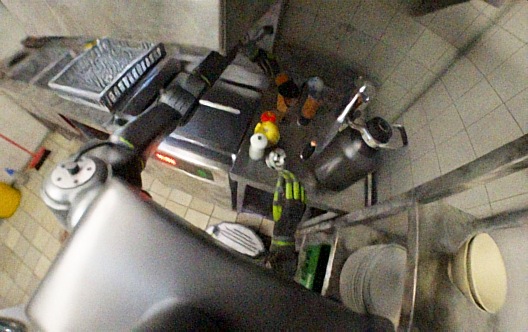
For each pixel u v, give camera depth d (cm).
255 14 28.4
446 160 51.2
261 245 111.6
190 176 85.4
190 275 11.7
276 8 58.1
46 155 132.9
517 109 26.8
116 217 12.5
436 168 55.5
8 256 89.1
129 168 23.3
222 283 11.7
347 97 68.8
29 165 128.3
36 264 94.3
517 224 21.9
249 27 28.6
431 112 63.3
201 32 20.5
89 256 10.8
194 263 12.1
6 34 74.0
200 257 12.3
